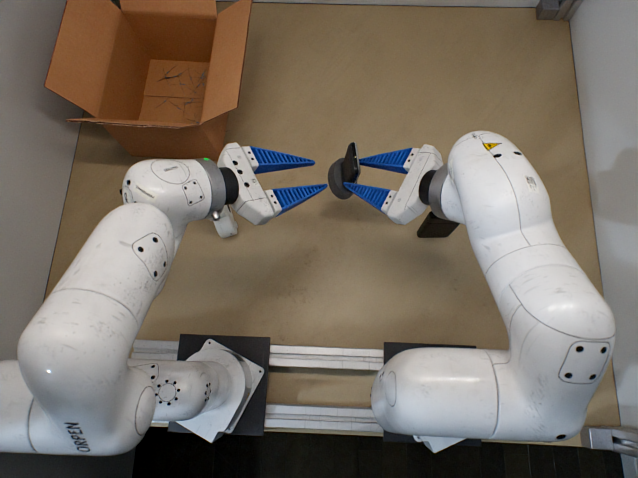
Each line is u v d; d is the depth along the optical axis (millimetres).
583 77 1038
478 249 457
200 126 874
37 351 328
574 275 368
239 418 828
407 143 1031
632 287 842
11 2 829
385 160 708
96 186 1012
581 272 379
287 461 1527
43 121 924
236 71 836
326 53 1100
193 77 1079
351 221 981
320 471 1517
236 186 581
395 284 942
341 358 870
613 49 929
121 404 381
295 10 1136
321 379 892
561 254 393
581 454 1521
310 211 989
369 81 1077
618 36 915
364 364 860
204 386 602
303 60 1095
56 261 966
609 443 821
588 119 1010
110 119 853
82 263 390
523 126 1038
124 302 378
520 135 1032
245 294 941
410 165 663
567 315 339
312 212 988
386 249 963
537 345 352
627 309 854
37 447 389
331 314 927
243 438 1549
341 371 896
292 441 1544
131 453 1502
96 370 342
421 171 635
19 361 338
